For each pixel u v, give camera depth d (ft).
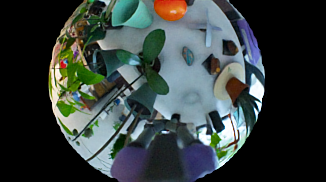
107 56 0.708
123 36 0.960
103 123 3.434
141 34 0.877
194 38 0.696
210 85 0.936
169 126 0.297
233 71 0.579
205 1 0.264
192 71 0.943
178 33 0.733
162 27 0.747
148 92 1.043
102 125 3.270
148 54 0.610
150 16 0.590
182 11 0.387
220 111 1.113
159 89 0.682
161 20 0.690
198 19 0.522
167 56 0.954
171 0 0.293
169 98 1.361
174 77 1.092
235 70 0.552
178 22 0.646
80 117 2.093
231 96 0.539
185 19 0.589
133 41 0.971
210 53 0.709
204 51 0.733
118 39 1.013
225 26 0.371
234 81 0.537
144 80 1.317
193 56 0.768
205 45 0.685
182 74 1.022
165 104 1.494
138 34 0.887
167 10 0.391
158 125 0.303
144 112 1.037
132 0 0.332
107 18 0.513
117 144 1.699
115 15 0.424
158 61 0.707
